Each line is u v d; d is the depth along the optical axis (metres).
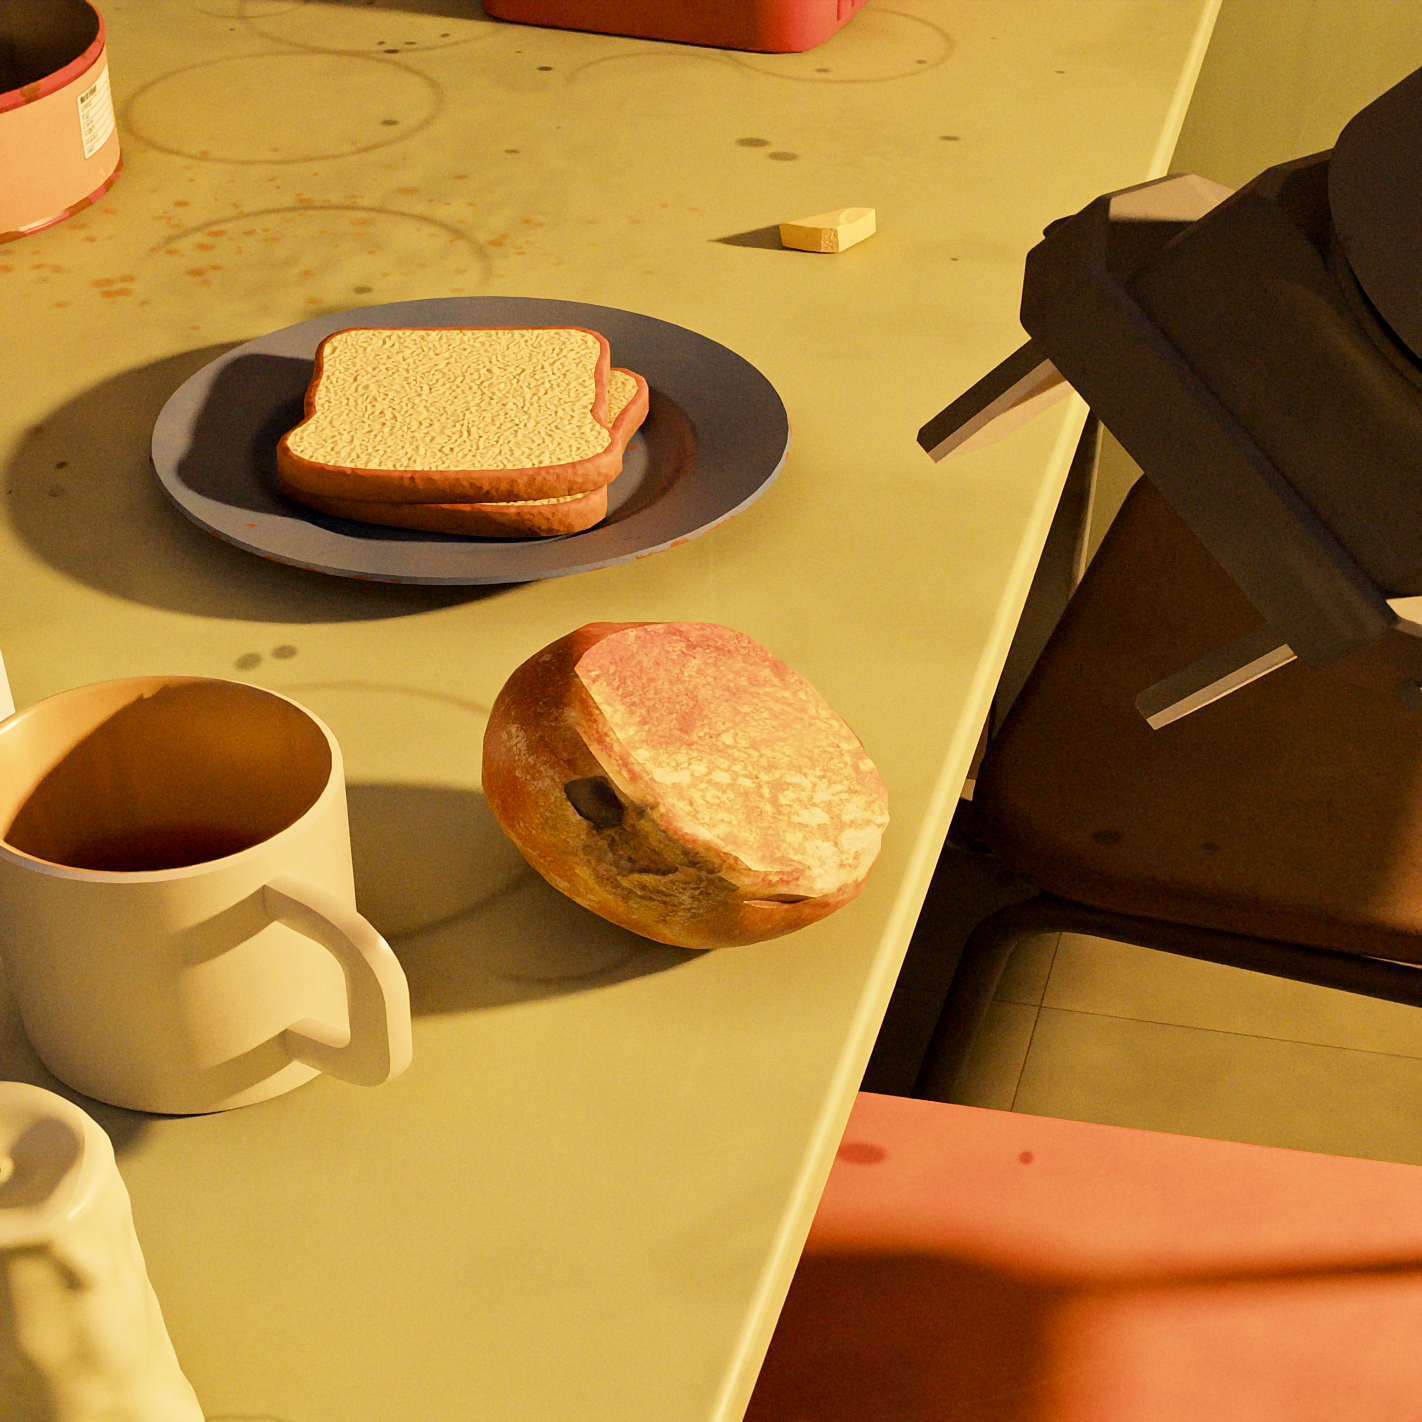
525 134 1.103
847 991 0.690
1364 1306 0.947
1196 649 1.272
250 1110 0.654
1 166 1.003
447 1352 0.594
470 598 0.831
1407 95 0.435
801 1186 0.636
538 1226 0.625
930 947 1.721
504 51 1.174
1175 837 1.160
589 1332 0.599
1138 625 1.287
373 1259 0.616
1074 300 0.500
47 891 0.595
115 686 0.646
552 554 0.825
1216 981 1.695
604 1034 0.677
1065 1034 1.656
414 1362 0.591
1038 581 1.625
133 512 0.870
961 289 0.995
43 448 0.902
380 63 1.163
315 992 0.641
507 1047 0.673
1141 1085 1.620
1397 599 0.487
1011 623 0.839
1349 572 0.486
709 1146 0.646
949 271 1.007
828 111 1.123
